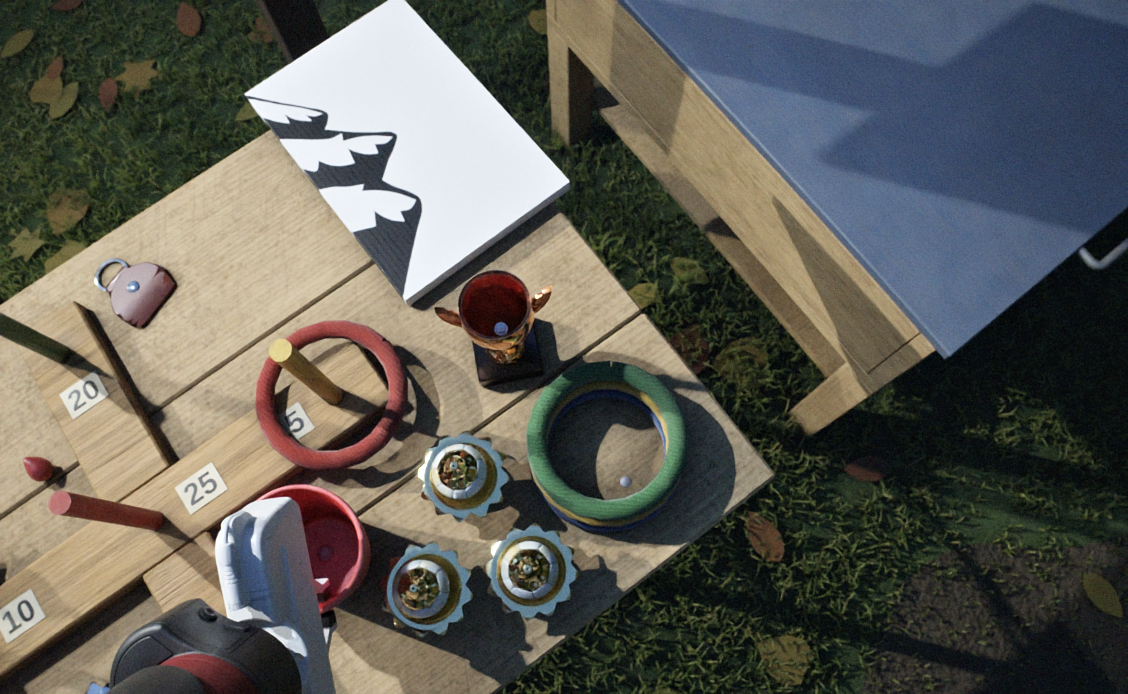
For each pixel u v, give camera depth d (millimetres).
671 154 1277
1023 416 1534
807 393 1553
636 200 1672
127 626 721
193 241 829
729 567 1463
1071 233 993
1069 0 1095
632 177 1677
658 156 1543
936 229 996
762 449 1523
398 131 840
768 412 1543
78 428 752
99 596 708
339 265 819
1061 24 1084
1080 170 1019
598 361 788
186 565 715
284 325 804
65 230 1641
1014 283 975
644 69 1176
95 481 737
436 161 829
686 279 1588
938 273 979
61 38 1807
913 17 1087
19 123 1747
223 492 734
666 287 1617
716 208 1259
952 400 1545
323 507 713
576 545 739
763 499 1479
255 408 744
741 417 1541
